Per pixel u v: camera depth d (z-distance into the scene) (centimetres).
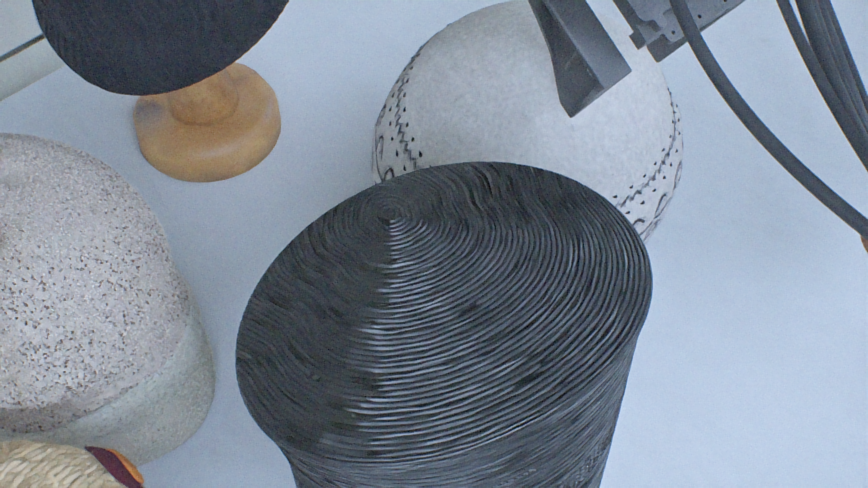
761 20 94.0
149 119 80.9
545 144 65.6
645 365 72.6
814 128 86.3
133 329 60.4
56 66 101.5
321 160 83.0
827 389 71.8
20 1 94.3
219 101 80.0
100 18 63.1
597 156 66.2
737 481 67.7
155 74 67.1
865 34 93.2
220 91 79.7
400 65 89.5
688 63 90.5
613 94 66.8
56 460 53.5
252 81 83.6
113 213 61.1
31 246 57.7
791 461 68.6
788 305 75.8
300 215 79.7
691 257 78.2
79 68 67.9
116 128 84.5
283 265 52.1
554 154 65.7
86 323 58.7
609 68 55.4
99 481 52.8
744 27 93.4
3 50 96.0
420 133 68.7
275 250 77.7
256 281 76.0
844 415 70.7
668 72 89.8
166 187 81.0
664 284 76.7
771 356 73.3
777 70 90.2
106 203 61.1
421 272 51.4
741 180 82.8
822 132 86.0
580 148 65.9
